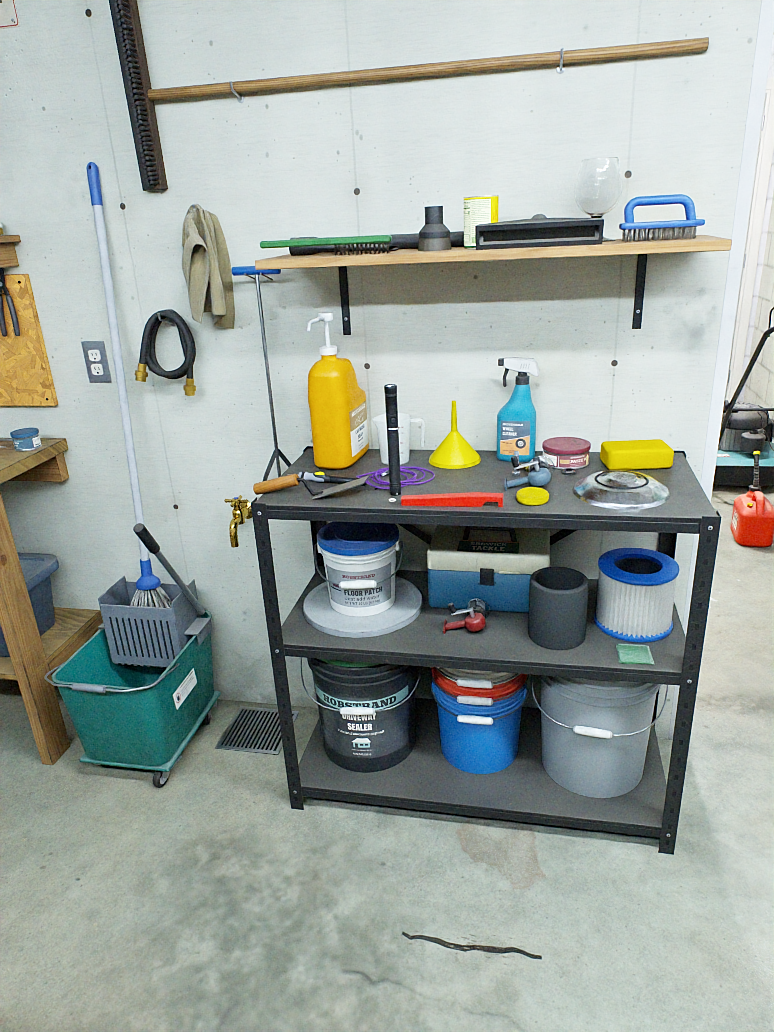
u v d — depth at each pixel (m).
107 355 1.991
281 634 1.717
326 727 1.934
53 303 1.963
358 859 1.772
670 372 1.712
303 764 1.976
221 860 1.790
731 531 3.391
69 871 1.783
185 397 1.993
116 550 2.245
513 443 1.749
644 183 1.571
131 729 1.941
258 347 1.894
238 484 2.066
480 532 1.881
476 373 1.806
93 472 2.150
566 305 1.701
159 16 1.635
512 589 1.781
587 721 1.719
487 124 1.588
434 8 1.524
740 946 1.517
